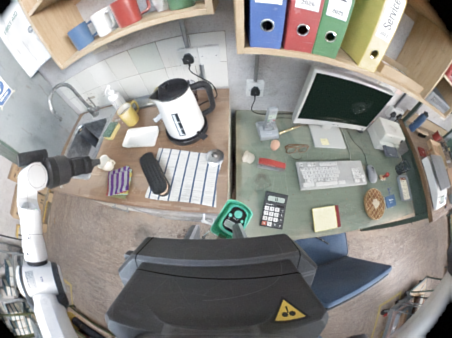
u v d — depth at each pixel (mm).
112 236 1321
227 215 168
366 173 638
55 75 498
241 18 236
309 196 635
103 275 1134
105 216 1417
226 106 676
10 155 378
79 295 985
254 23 248
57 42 234
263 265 64
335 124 659
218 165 559
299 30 302
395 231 991
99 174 595
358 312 719
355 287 351
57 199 1558
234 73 664
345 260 637
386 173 560
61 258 1182
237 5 208
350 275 454
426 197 392
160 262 66
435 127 478
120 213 1423
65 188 585
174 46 523
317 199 624
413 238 857
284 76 646
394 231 996
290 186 663
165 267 63
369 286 324
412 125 534
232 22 430
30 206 195
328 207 595
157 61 587
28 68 268
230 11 387
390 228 1027
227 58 589
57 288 149
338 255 715
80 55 296
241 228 135
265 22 282
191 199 516
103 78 623
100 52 480
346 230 543
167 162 583
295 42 275
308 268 67
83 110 828
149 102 732
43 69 418
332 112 587
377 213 528
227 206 194
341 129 762
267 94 768
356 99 480
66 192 574
